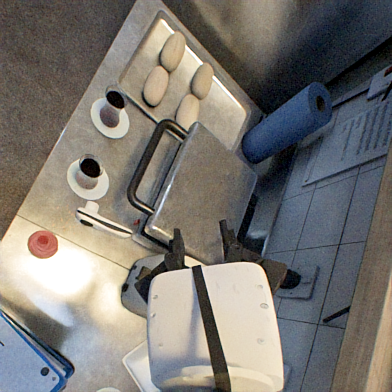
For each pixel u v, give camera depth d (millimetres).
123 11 1532
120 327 605
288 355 506
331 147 641
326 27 615
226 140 758
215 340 137
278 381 137
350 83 708
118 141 600
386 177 279
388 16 560
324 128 707
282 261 628
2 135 1242
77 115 556
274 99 826
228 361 136
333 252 519
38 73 1315
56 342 538
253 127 813
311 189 649
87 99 566
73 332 554
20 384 329
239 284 172
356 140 582
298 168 729
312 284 518
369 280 249
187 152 526
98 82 577
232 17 666
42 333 525
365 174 533
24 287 509
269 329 145
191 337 153
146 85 600
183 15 703
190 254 540
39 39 1317
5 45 1246
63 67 1373
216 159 562
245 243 776
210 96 728
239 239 615
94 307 575
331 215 562
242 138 763
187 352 147
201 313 156
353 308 250
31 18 1299
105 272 587
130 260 616
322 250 543
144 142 632
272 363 133
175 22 650
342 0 563
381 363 225
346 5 568
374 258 253
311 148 718
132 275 576
